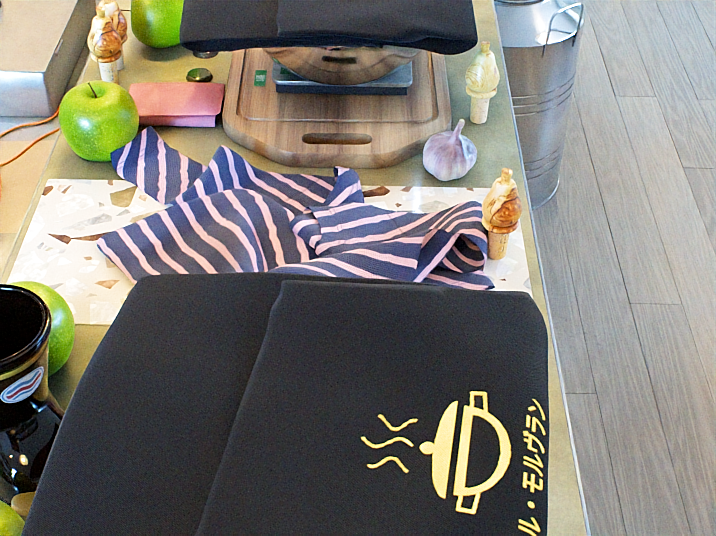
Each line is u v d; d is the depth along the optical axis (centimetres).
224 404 69.7
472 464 66.2
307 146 114.6
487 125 122.1
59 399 89.1
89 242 104.6
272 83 124.3
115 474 65.5
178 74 129.4
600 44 346.5
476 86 118.3
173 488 64.6
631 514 205.6
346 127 117.5
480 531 62.4
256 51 129.9
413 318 75.3
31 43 159.6
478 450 67.0
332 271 95.7
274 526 62.2
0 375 74.7
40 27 163.4
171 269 100.3
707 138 305.7
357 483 64.9
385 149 114.4
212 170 108.6
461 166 111.6
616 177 290.3
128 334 74.8
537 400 70.5
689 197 284.0
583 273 259.7
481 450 66.9
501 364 72.2
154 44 131.4
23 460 78.6
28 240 104.7
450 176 111.9
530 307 78.4
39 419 80.3
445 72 127.1
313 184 112.1
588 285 256.4
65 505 64.5
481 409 69.3
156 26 129.2
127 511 63.7
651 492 209.7
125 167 113.5
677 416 225.0
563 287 255.5
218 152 109.5
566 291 254.4
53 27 163.5
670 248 267.6
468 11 112.0
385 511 63.2
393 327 74.9
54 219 107.3
